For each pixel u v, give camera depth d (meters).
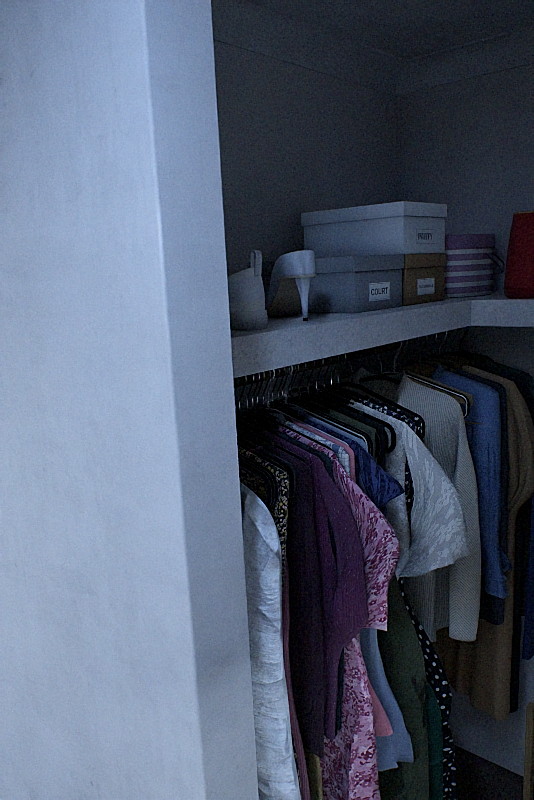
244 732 0.975
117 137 0.789
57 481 1.035
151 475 0.867
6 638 1.282
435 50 1.982
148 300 0.805
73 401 0.961
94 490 0.967
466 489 1.594
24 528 1.142
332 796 1.390
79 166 0.849
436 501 1.392
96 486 0.962
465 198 2.091
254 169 1.716
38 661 1.203
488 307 1.671
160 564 0.890
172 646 0.907
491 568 1.834
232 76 1.627
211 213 0.827
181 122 0.777
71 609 1.082
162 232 0.772
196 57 0.785
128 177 0.789
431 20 1.731
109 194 0.819
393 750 1.394
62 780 1.230
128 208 0.799
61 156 0.871
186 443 0.833
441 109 2.089
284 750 1.091
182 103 0.776
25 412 1.064
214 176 0.825
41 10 0.843
